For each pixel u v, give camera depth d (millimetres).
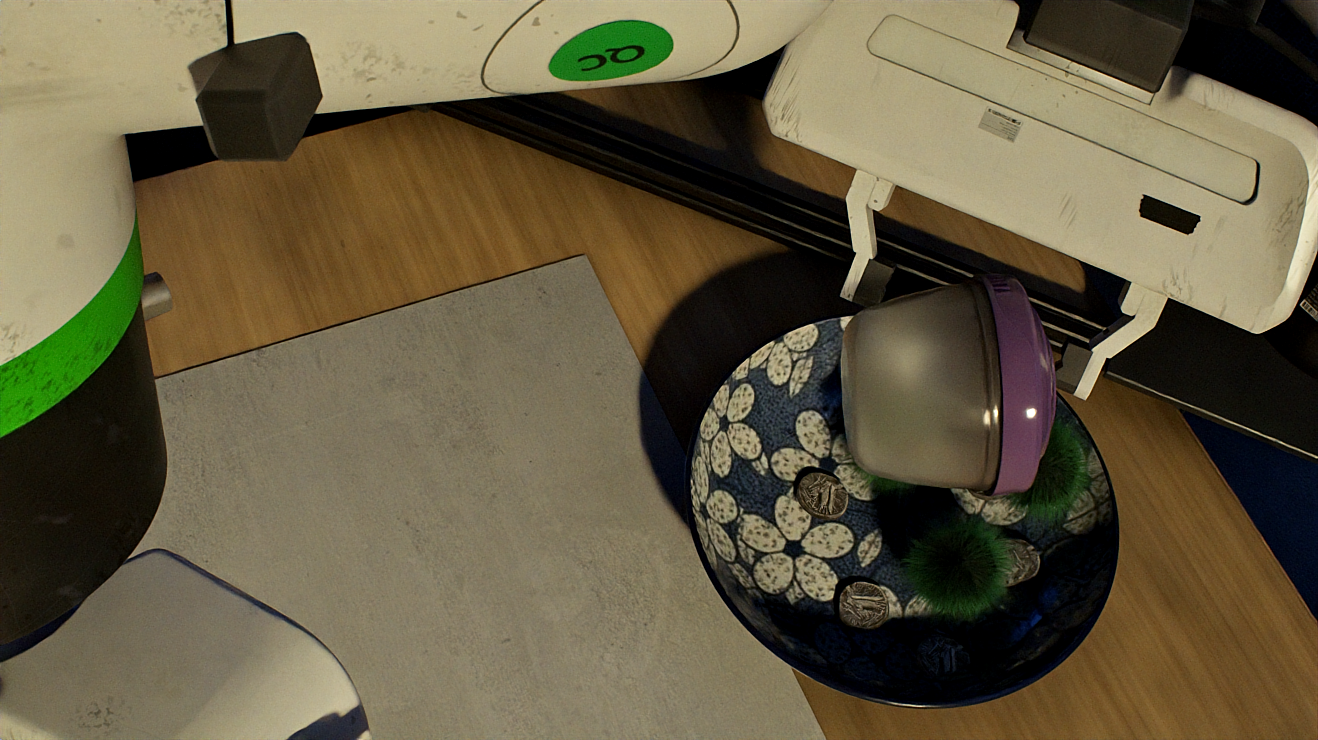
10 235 226
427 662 659
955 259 786
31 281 234
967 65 505
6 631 271
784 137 525
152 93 215
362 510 696
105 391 267
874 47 512
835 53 513
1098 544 682
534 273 778
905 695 642
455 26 219
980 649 674
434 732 643
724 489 698
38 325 240
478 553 690
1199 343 766
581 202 808
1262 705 688
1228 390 752
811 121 519
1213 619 710
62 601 278
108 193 250
